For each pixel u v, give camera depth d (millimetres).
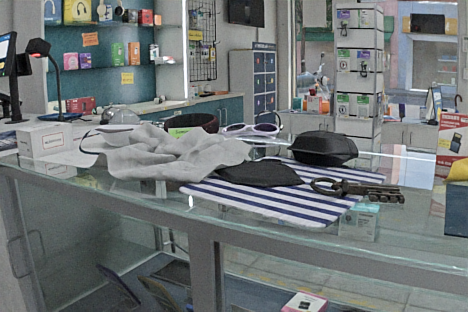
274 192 536
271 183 555
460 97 3604
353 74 2220
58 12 1934
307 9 4399
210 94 3160
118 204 548
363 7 2085
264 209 476
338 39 2215
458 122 615
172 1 2649
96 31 2336
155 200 541
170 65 2786
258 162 652
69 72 2212
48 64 2071
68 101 2116
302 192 534
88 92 2364
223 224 458
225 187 562
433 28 3644
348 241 403
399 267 348
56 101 2049
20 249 861
